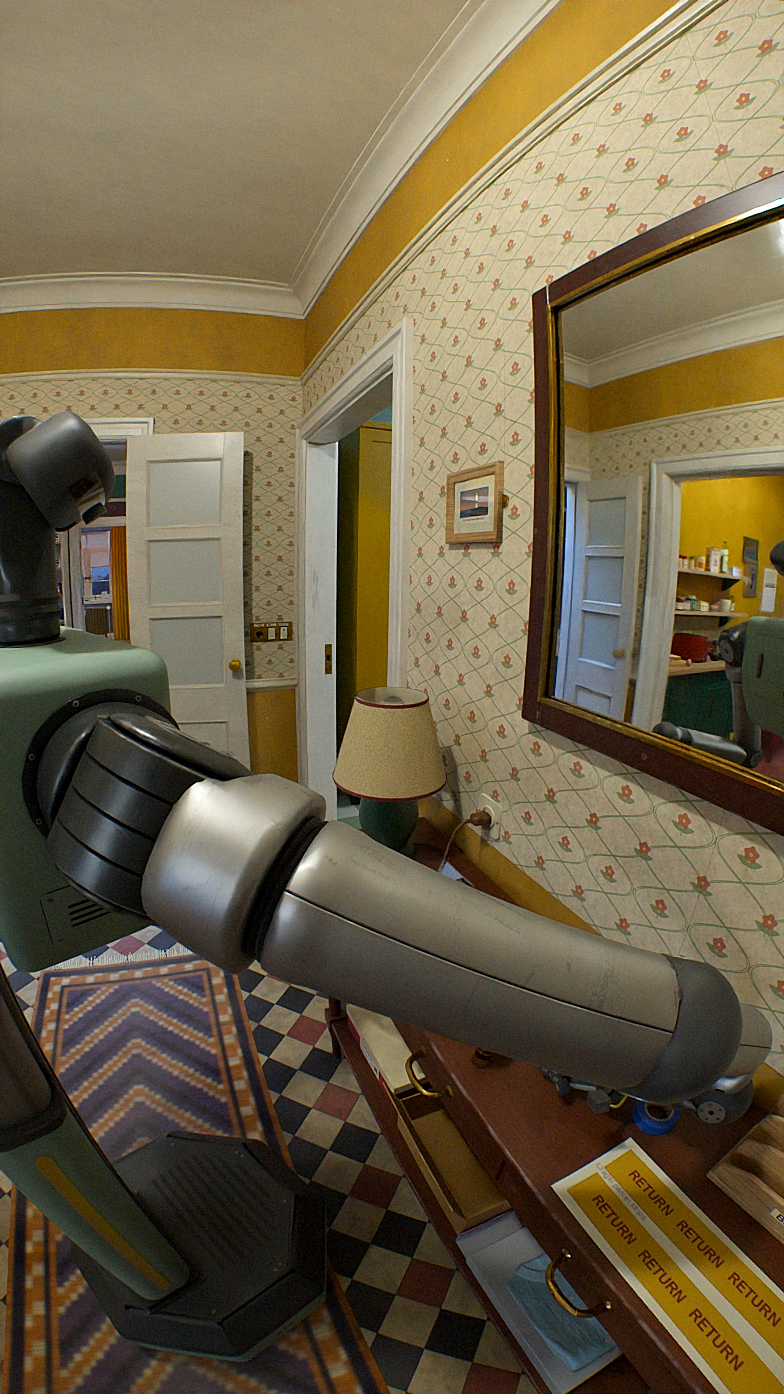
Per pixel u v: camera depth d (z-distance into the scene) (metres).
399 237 1.179
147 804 0.239
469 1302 0.601
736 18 0.217
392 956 0.223
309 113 0.888
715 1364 0.146
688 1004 0.221
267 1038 1.419
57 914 0.331
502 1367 0.437
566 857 0.836
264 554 2.329
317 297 1.892
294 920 0.222
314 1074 1.291
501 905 0.259
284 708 2.537
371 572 2.803
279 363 2.133
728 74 0.274
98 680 0.329
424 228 1.003
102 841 0.232
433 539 1.198
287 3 0.493
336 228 1.472
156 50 0.571
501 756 1.009
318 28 0.575
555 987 0.223
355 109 0.879
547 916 0.887
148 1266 0.431
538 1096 0.521
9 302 1.552
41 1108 0.350
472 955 0.227
